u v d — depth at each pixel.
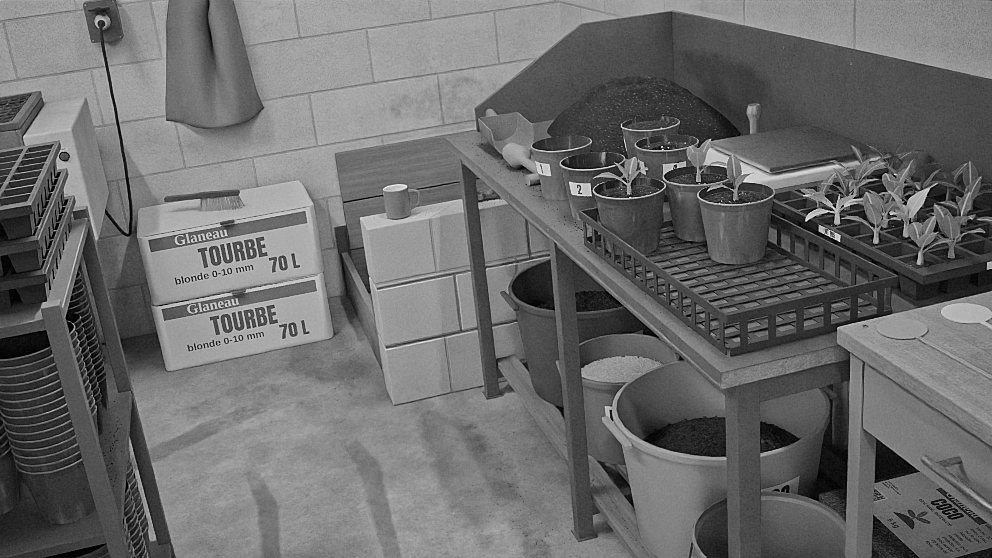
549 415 3.015
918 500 2.078
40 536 1.898
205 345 3.845
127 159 3.969
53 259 1.859
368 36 4.071
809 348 1.598
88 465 1.834
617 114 2.782
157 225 3.763
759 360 1.578
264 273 3.821
